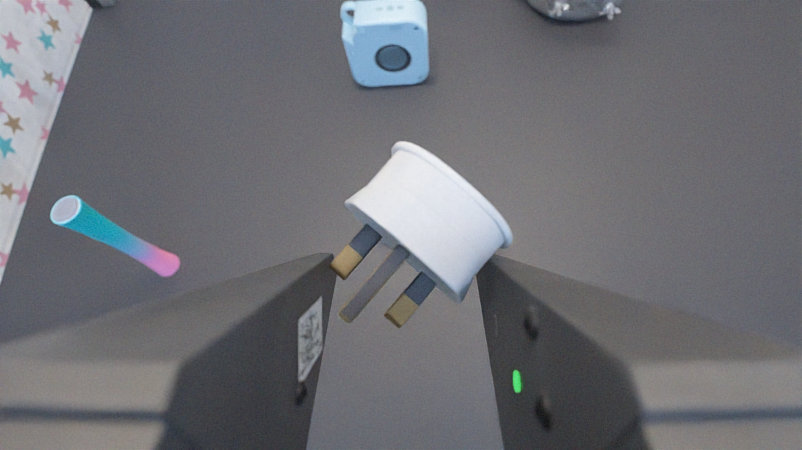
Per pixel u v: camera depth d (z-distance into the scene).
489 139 0.499
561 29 0.569
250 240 0.464
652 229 0.436
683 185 0.456
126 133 0.544
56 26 0.587
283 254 0.454
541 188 0.466
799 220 0.429
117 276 0.456
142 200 0.497
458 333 0.405
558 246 0.436
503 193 0.467
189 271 0.453
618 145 0.483
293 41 0.595
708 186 0.453
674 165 0.467
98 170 0.521
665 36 0.551
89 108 0.569
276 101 0.548
